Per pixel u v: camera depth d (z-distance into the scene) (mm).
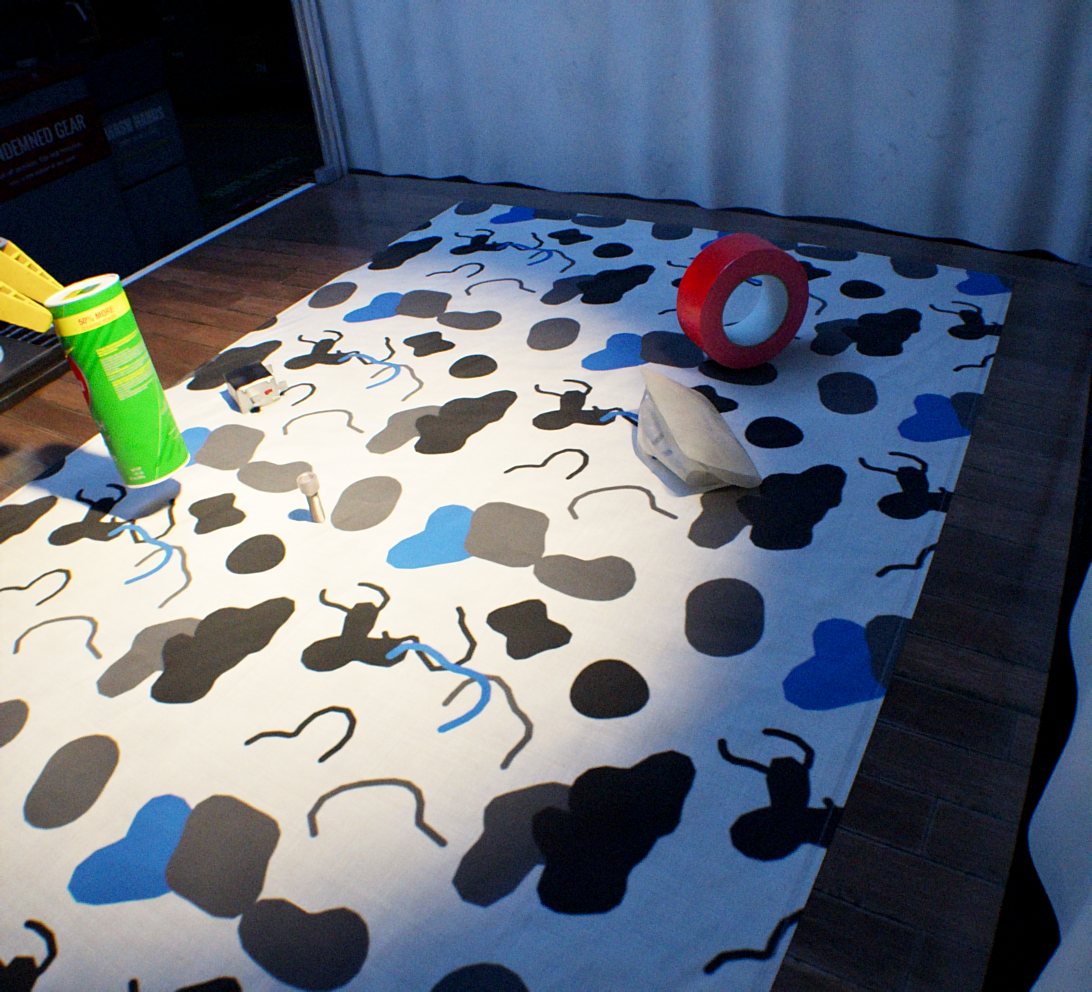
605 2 1220
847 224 3213
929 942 452
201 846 537
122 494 853
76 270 2730
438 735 595
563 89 1316
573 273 1158
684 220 1280
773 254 864
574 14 1241
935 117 1082
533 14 1266
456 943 478
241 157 4725
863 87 1124
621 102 1304
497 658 646
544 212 1348
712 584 686
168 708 630
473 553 739
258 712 622
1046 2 942
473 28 1331
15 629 709
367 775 573
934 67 1047
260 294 1207
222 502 826
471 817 543
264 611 704
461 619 680
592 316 1056
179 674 656
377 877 514
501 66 1360
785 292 898
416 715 610
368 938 483
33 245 2575
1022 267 1088
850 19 1079
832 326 993
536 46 1294
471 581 713
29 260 736
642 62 1240
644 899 490
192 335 1126
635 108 1291
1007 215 1104
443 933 483
